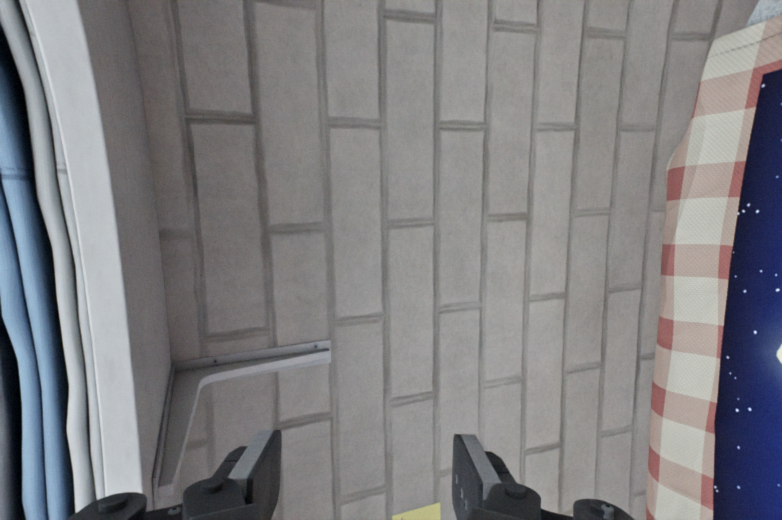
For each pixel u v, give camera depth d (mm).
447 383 698
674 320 519
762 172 442
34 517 317
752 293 455
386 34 588
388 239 630
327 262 604
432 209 646
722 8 767
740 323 466
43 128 286
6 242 286
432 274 662
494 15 636
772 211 438
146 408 339
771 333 445
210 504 111
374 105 596
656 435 554
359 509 676
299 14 549
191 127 527
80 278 300
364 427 659
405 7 592
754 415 465
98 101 268
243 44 533
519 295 721
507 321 720
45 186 289
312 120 571
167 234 534
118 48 373
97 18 306
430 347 678
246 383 591
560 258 738
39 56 283
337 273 611
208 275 556
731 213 466
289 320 598
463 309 689
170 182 527
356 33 575
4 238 285
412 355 670
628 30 716
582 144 719
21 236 287
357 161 598
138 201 382
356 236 613
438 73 620
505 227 693
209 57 523
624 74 726
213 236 551
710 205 481
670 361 527
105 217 276
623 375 822
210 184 542
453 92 631
